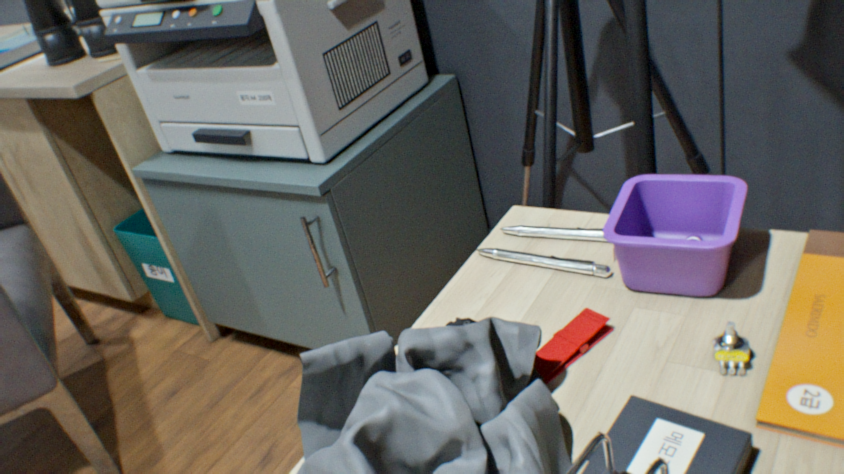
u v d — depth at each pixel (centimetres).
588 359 55.7
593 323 57.5
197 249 177.7
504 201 191.6
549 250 69.6
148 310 224.4
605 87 158.6
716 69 143.9
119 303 232.3
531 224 74.4
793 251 61.1
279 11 130.2
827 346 50.3
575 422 50.7
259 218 156.6
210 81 149.6
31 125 188.0
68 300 207.8
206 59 154.5
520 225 72.6
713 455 43.8
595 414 50.9
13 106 187.5
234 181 151.9
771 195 152.1
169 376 192.5
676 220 65.6
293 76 136.0
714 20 139.1
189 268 185.1
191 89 154.4
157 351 203.9
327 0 140.3
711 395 50.0
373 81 154.6
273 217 153.7
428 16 172.7
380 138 153.3
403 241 164.7
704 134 152.6
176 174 162.2
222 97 150.4
